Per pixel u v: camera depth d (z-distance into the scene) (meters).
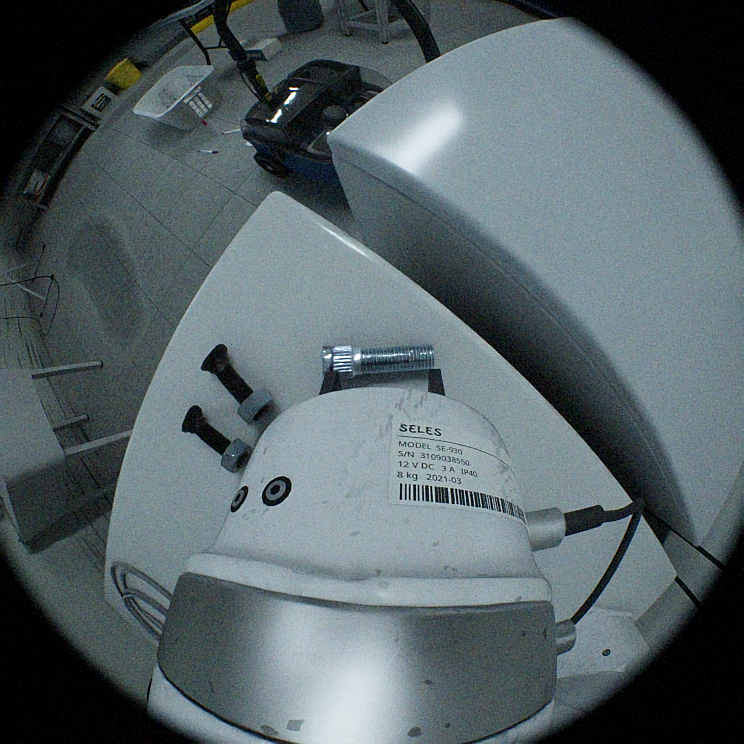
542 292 0.129
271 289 0.137
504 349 0.287
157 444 0.153
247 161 0.972
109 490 0.984
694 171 0.084
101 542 0.804
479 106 0.116
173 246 1.034
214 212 1.003
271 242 0.135
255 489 0.056
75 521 0.746
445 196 0.125
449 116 0.119
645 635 0.107
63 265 1.150
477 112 0.117
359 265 0.132
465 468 0.054
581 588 0.133
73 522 0.730
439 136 0.122
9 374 0.473
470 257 0.160
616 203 0.112
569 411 0.272
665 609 0.112
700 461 0.113
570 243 0.120
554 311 0.134
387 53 0.850
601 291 0.120
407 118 0.122
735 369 0.100
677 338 0.113
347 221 0.958
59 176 1.152
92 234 1.096
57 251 1.159
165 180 1.017
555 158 0.115
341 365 0.121
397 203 0.160
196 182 1.001
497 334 0.261
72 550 0.609
